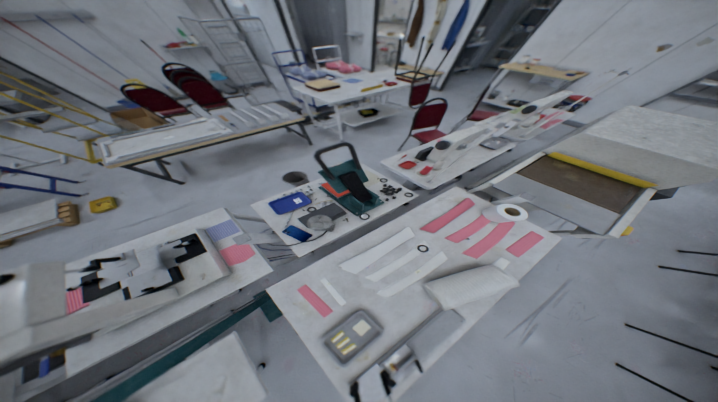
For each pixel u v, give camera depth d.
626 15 1.802
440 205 0.915
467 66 4.363
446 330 0.572
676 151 0.800
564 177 0.980
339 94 1.880
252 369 0.484
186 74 1.916
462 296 0.545
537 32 2.260
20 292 0.394
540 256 0.741
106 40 2.376
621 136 0.881
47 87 3.487
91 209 1.682
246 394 0.453
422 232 0.813
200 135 1.621
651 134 0.894
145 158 1.462
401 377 0.492
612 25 1.894
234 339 0.524
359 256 0.728
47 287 0.423
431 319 0.586
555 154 1.057
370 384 0.494
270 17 3.176
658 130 0.920
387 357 0.524
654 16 1.717
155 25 2.497
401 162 1.195
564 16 2.039
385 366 0.517
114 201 1.776
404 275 0.690
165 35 2.623
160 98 1.978
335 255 0.742
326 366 0.523
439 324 0.583
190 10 2.528
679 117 1.014
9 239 1.428
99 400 0.370
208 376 0.474
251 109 2.021
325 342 0.550
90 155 2.063
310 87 1.953
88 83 2.679
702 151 0.800
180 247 0.710
